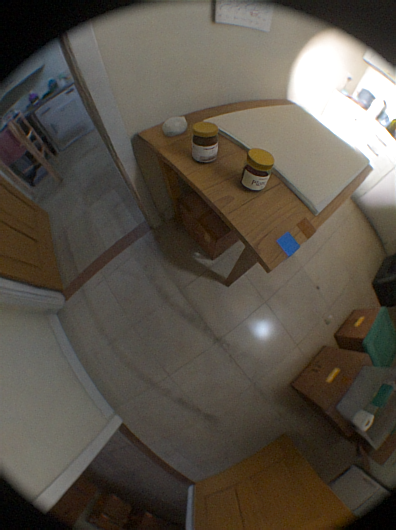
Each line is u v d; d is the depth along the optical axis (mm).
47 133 1076
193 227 983
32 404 400
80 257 1147
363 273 1175
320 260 1181
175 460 855
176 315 1087
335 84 483
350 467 673
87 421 658
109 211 1224
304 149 447
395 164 606
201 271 1143
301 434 904
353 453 770
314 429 908
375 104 361
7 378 346
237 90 487
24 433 232
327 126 519
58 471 215
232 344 1059
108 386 972
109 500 525
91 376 978
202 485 727
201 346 1053
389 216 974
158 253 1161
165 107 444
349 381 591
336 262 1184
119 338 1046
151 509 627
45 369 648
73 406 655
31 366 556
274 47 227
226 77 395
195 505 507
